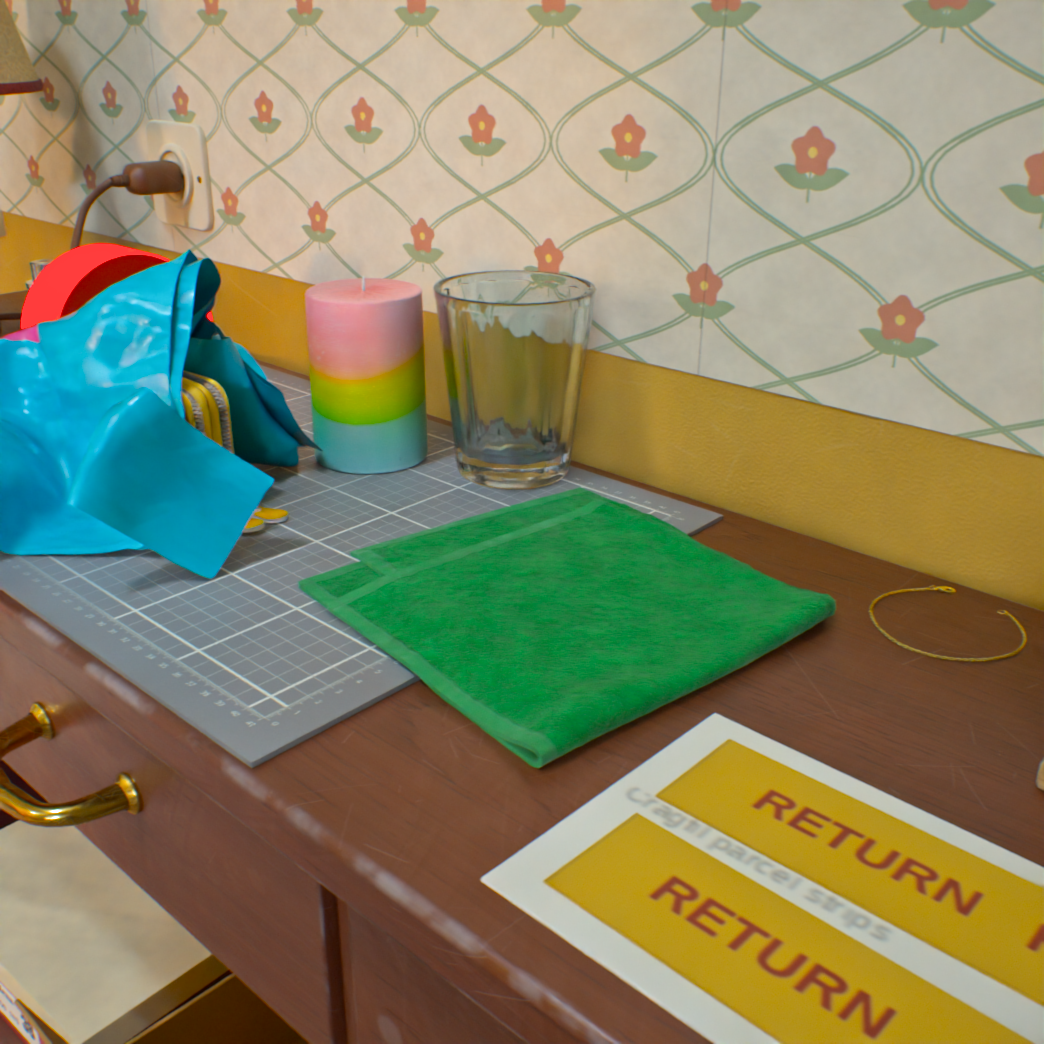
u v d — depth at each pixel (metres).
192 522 0.512
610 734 0.407
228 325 0.913
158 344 0.552
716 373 0.598
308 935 0.427
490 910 0.325
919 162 0.492
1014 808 0.370
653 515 0.587
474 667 0.436
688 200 0.578
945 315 0.504
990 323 0.491
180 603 0.492
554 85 0.615
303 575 0.518
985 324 0.493
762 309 0.567
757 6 0.521
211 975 0.993
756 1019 0.286
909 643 0.470
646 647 0.448
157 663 0.445
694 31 0.547
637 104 0.582
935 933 0.314
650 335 0.620
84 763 0.541
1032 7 0.443
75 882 1.068
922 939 0.313
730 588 0.497
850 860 0.342
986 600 0.507
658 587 0.497
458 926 0.320
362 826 0.359
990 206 0.477
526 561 0.515
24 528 0.546
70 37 0.947
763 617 0.470
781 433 0.582
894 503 0.550
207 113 0.844
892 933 0.316
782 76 0.523
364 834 0.355
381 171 0.731
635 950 0.309
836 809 0.364
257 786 0.379
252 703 0.419
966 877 0.335
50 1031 0.790
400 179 0.721
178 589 0.504
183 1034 0.909
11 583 0.509
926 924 0.317
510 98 0.639
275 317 0.864
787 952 0.307
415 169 0.709
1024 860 0.344
